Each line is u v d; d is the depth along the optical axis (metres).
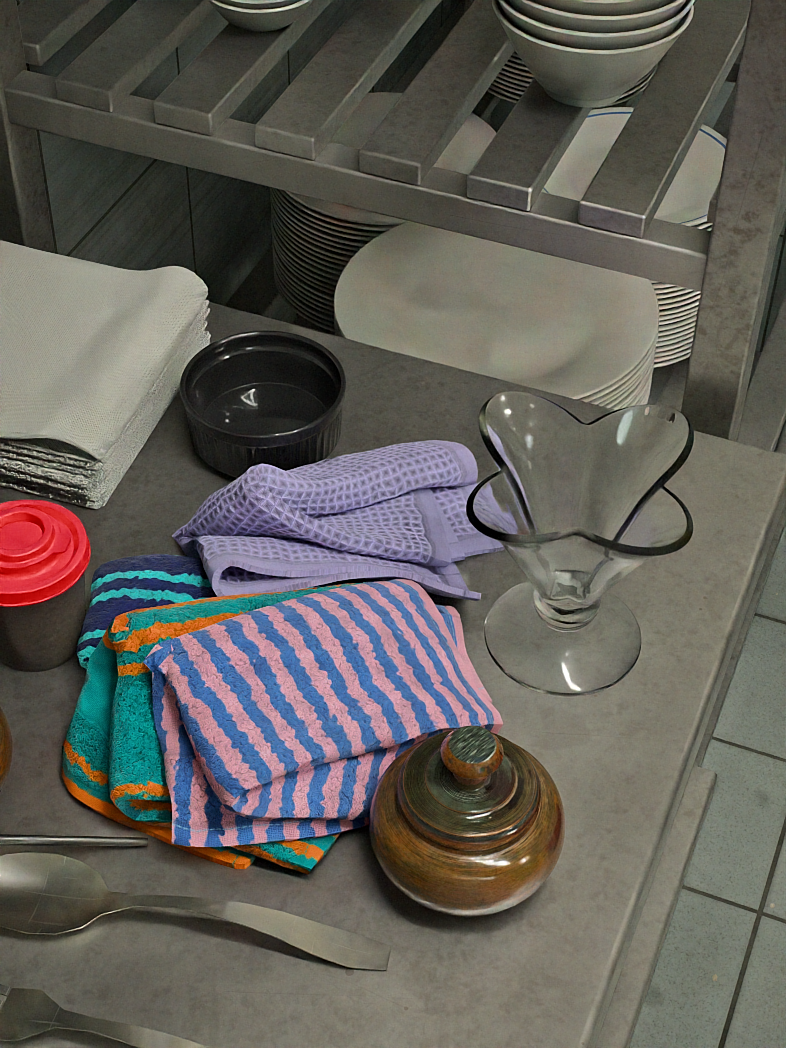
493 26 1.076
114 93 1.020
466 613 0.872
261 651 0.761
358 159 0.995
